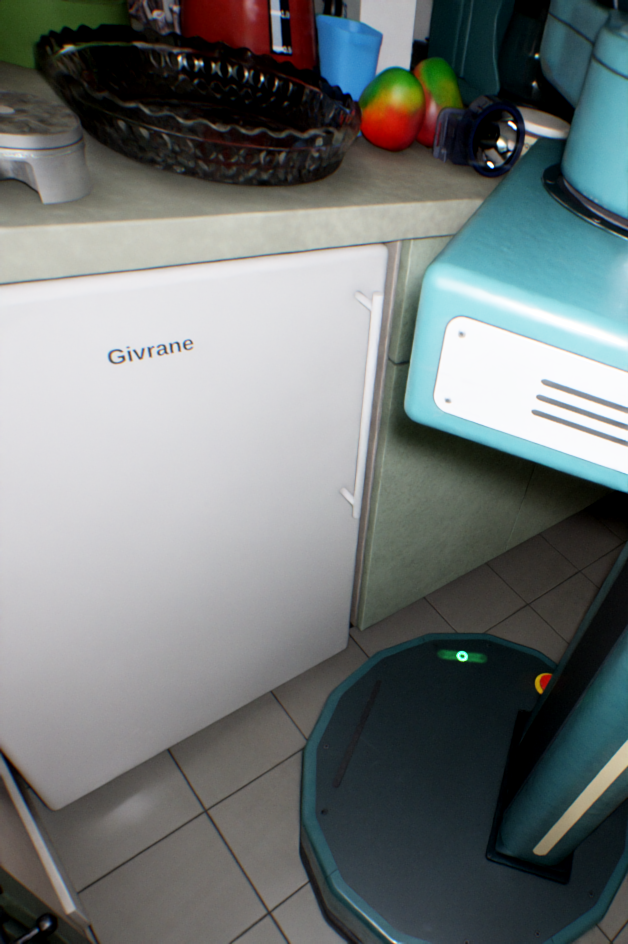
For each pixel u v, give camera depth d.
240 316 0.614
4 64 0.624
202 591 0.844
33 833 0.879
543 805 0.732
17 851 0.747
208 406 0.657
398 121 0.686
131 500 0.668
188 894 0.951
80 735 0.863
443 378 0.281
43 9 0.605
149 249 0.495
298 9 0.698
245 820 1.040
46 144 0.439
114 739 0.923
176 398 0.625
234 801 1.056
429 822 0.873
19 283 0.478
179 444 0.663
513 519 1.373
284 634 1.060
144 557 0.733
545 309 0.253
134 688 0.878
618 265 0.300
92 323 0.523
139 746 0.980
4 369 0.500
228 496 0.762
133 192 0.506
